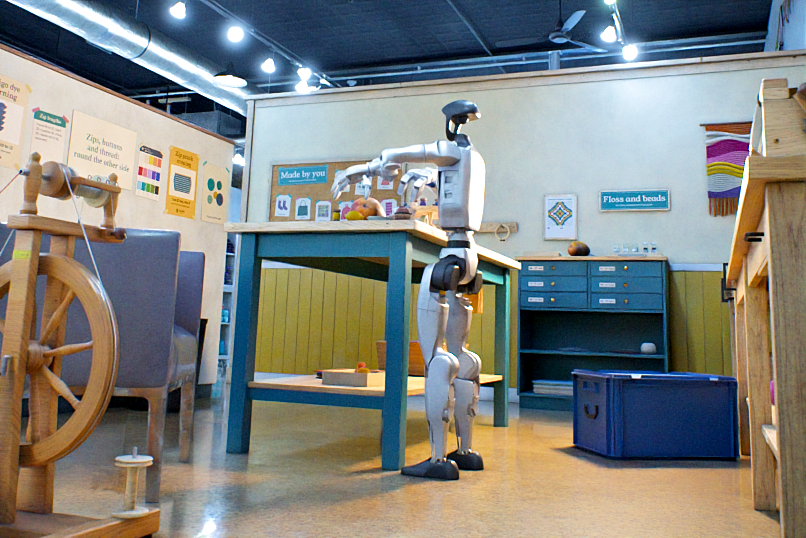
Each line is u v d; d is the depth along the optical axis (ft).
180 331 8.403
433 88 20.917
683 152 18.354
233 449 9.816
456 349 9.571
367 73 38.950
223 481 8.015
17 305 5.546
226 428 12.123
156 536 5.864
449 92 20.732
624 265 17.096
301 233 10.092
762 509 7.595
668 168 18.410
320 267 12.080
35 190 5.682
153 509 5.819
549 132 19.592
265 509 6.858
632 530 6.594
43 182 5.864
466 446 9.369
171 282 7.255
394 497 7.551
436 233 10.023
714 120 18.233
